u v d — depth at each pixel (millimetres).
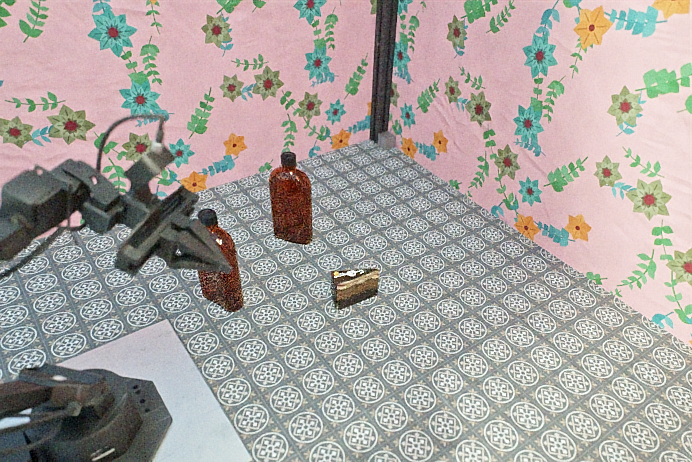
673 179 954
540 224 1231
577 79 1030
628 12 915
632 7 908
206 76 1197
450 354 999
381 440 861
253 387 923
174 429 846
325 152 1525
